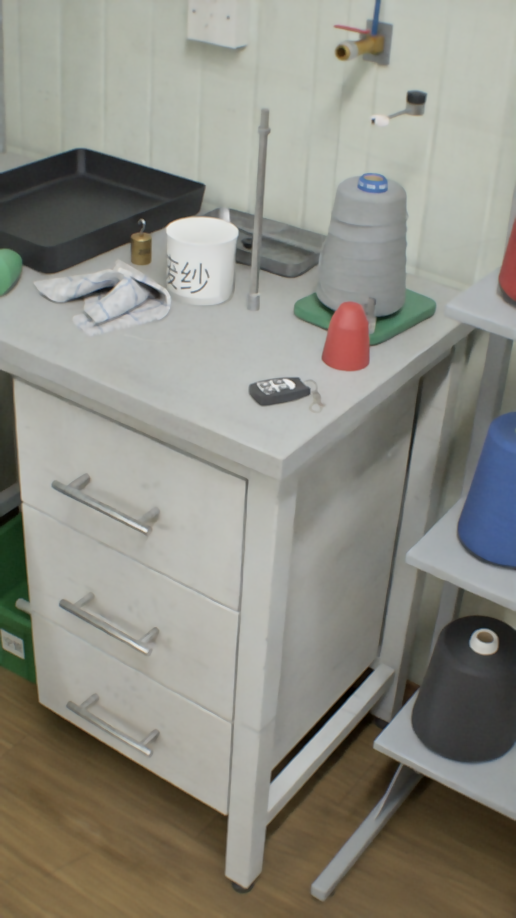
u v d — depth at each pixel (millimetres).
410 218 1535
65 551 1481
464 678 1397
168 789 1775
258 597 1298
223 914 1583
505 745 1459
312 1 1470
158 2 1611
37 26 1763
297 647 1527
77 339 1327
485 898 1629
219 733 1462
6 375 2161
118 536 1401
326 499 1429
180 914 1578
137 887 1612
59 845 1665
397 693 1863
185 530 1323
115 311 1351
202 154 1690
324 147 1563
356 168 1549
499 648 1431
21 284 1445
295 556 1411
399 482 1629
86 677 1586
